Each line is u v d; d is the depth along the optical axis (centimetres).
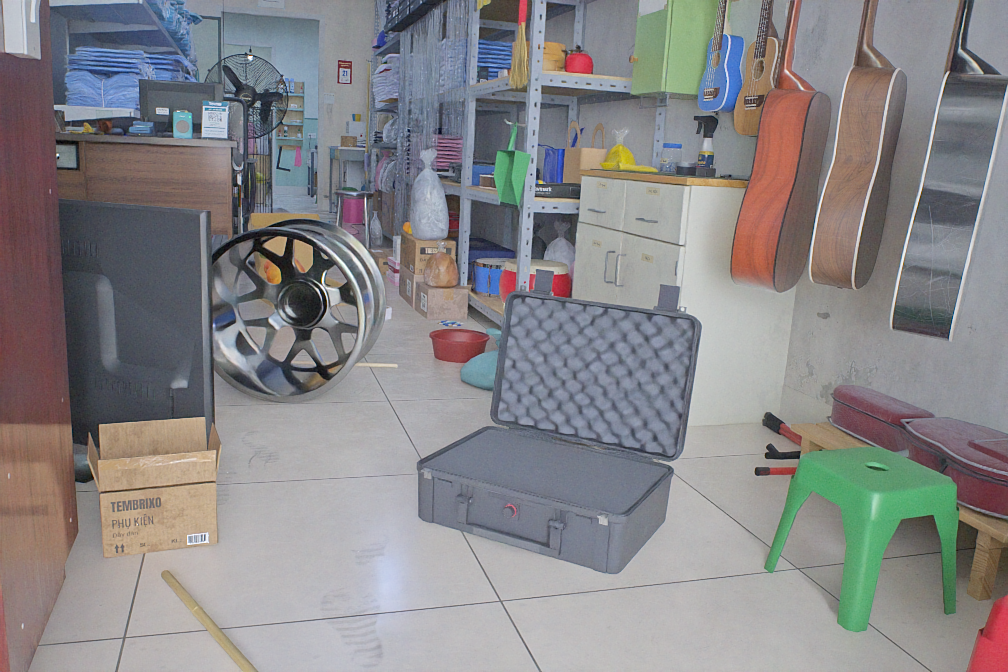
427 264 390.3
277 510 174.4
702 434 240.0
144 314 177.4
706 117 279.6
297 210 990.1
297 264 393.4
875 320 215.4
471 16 381.0
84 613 132.1
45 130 123.1
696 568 159.3
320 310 261.3
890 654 133.2
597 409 189.4
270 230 234.9
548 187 320.0
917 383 201.8
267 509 174.6
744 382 248.9
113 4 408.5
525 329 198.0
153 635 127.5
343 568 151.9
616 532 152.5
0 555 98.2
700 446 229.5
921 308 153.2
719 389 247.0
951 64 158.2
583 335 190.3
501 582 150.1
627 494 162.6
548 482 166.5
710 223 233.9
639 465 178.7
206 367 175.2
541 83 304.2
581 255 302.1
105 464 144.0
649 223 250.8
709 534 174.5
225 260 245.0
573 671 124.8
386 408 248.0
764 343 247.9
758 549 168.6
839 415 198.3
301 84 1289.0
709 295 238.9
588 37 393.8
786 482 206.1
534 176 311.1
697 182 229.2
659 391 183.6
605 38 375.2
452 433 229.1
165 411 177.7
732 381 247.7
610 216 277.6
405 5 491.7
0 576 98.1
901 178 205.8
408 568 153.3
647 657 129.4
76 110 390.3
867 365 218.4
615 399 187.0
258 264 410.3
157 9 428.0
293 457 204.7
